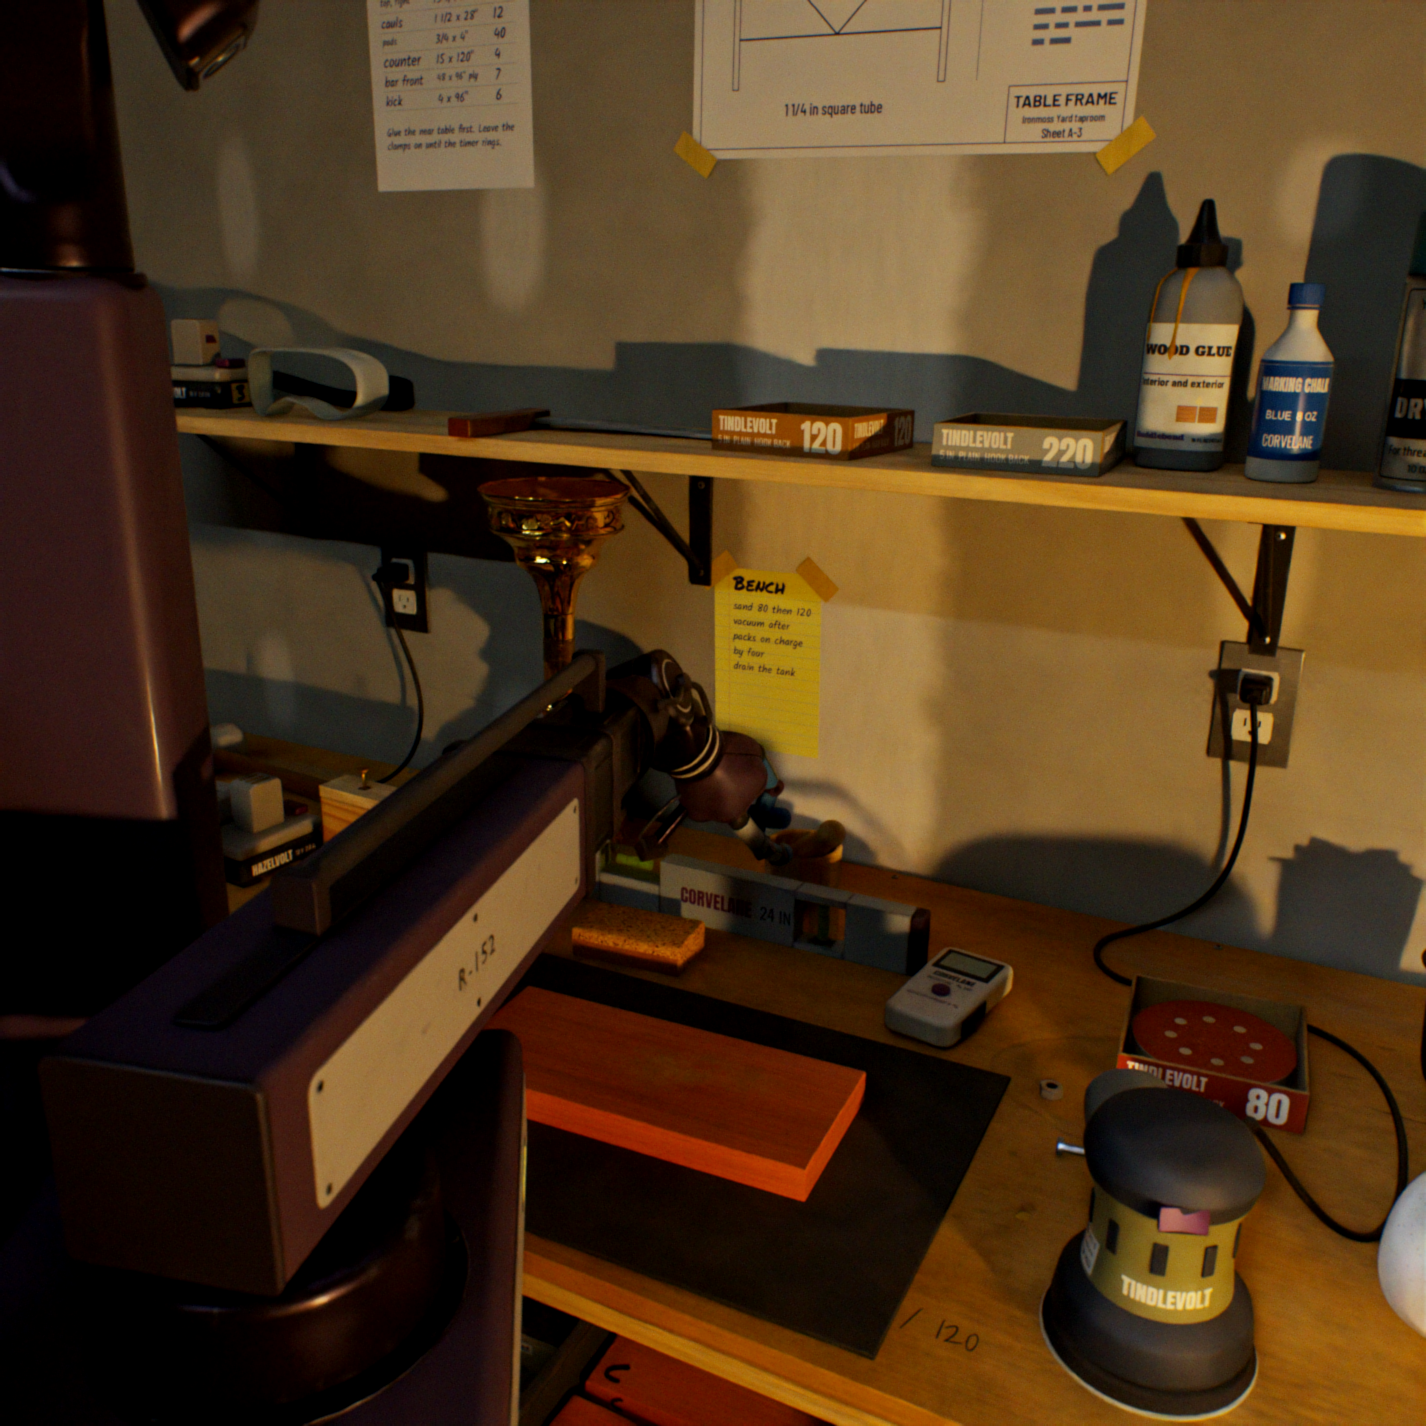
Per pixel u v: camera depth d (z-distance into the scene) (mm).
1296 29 1039
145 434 597
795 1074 971
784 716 1418
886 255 1236
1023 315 1193
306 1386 512
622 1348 1431
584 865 803
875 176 1221
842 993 1145
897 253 1231
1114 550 1211
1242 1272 820
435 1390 524
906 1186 889
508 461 1497
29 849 633
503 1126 695
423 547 1581
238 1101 458
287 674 1753
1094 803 1285
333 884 608
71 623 603
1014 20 1131
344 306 1546
